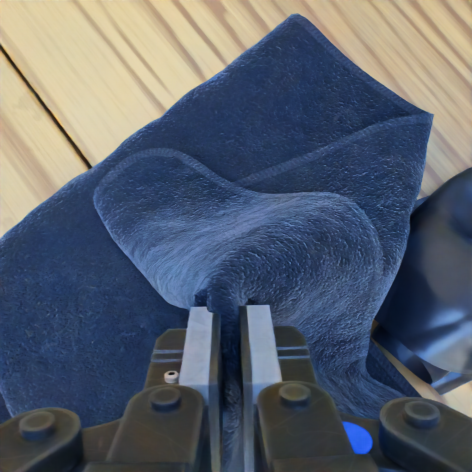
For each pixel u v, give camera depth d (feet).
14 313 0.640
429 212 0.615
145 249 0.593
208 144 0.693
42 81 0.742
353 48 0.727
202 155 0.693
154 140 0.690
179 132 0.690
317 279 0.495
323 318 0.538
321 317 0.536
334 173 0.671
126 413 0.299
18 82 0.743
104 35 0.748
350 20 0.734
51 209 0.672
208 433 0.321
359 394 0.584
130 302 0.659
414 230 0.614
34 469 0.263
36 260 0.656
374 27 0.731
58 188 0.715
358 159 0.665
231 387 0.422
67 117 0.731
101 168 0.685
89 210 0.679
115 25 0.750
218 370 0.355
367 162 0.660
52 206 0.673
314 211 0.520
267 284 0.462
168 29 0.745
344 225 0.514
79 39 0.749
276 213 0.538
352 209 0.530
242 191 0.655
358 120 0.699
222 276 0.436
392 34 0.728
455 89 0.711
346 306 0.540
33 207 0.712
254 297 0.459
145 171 0.677
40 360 0.635
